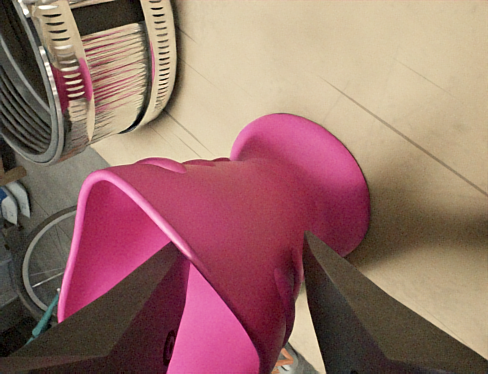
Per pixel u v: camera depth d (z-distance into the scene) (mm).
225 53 176
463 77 122
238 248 111
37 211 3359
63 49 148
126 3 165
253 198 126
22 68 241
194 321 167
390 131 143
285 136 162
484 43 115
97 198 131
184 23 184
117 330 77
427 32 123
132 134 251
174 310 107
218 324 163
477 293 149
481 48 116
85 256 148
